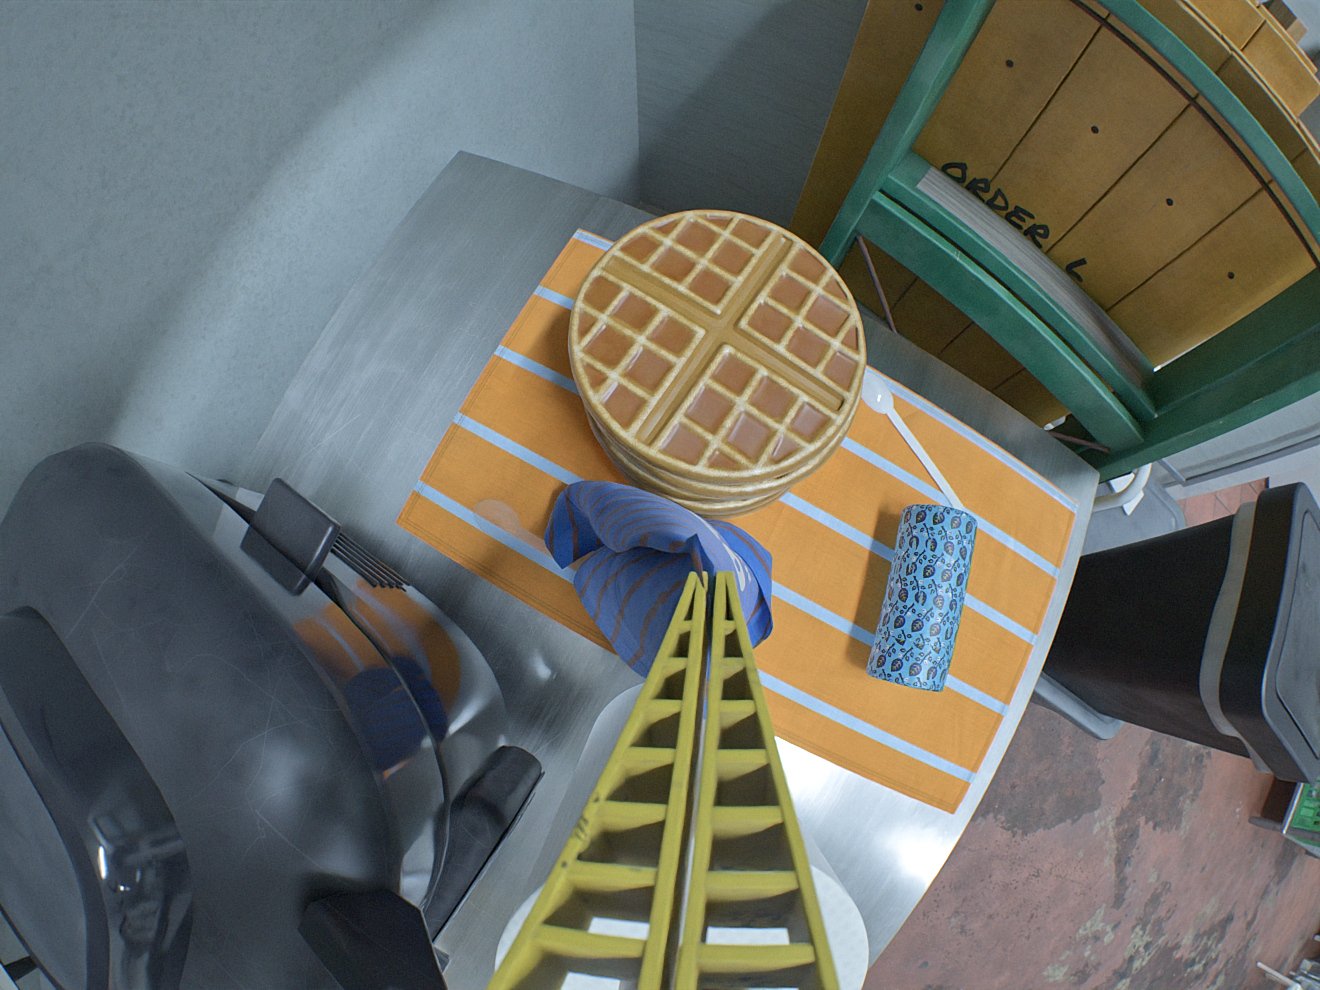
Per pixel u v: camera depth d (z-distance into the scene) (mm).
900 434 439
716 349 303
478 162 506
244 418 522
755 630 410
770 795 78
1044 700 843
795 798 393
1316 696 278
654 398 296
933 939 1071
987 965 1031
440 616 354
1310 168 119
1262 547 370
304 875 142
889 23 353
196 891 128
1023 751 1157
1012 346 450
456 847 241
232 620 169
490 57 549
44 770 102
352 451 457
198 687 150
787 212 1092
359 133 457
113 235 270
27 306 220
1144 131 250
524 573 432
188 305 381
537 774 332
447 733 246
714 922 69
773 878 60
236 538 216
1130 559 680
